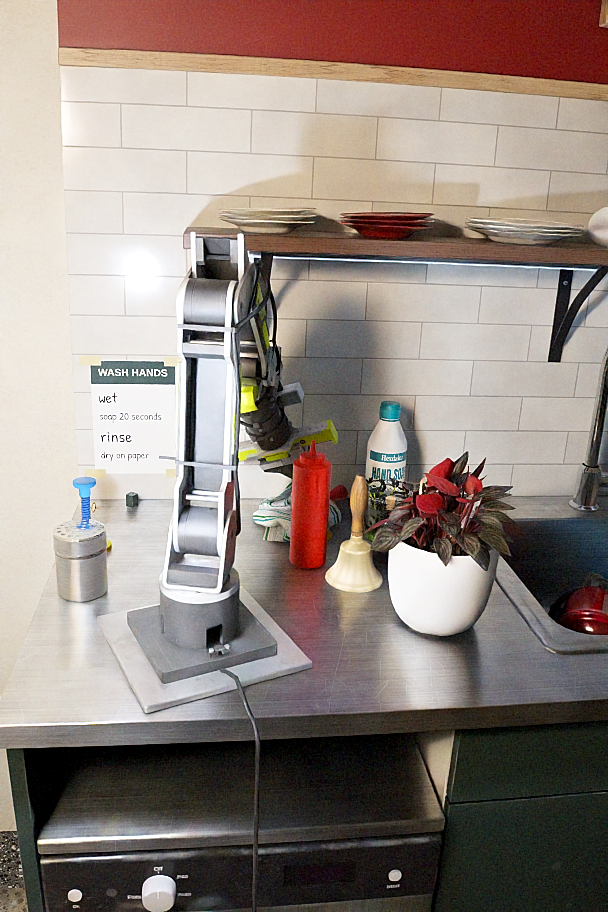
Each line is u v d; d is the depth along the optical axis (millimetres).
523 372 1361
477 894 984
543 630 980
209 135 1171
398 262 1271
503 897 992
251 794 947
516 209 1265
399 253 1067
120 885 885
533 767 923
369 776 986
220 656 862
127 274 1224
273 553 1171
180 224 1209
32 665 868
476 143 1223
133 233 1205
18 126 1144
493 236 1156
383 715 819
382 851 916
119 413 1295
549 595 1379
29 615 1411
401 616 973
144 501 1344
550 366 1364
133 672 850
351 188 1223
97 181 1173
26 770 839
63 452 1319
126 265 1219
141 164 1173
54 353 1262
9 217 1185
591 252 1099
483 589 933
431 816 923
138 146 1164
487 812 938
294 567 1130
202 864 889
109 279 1223
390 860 923
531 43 1179
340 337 1300
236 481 871
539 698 849
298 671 882
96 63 1110
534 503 1404
